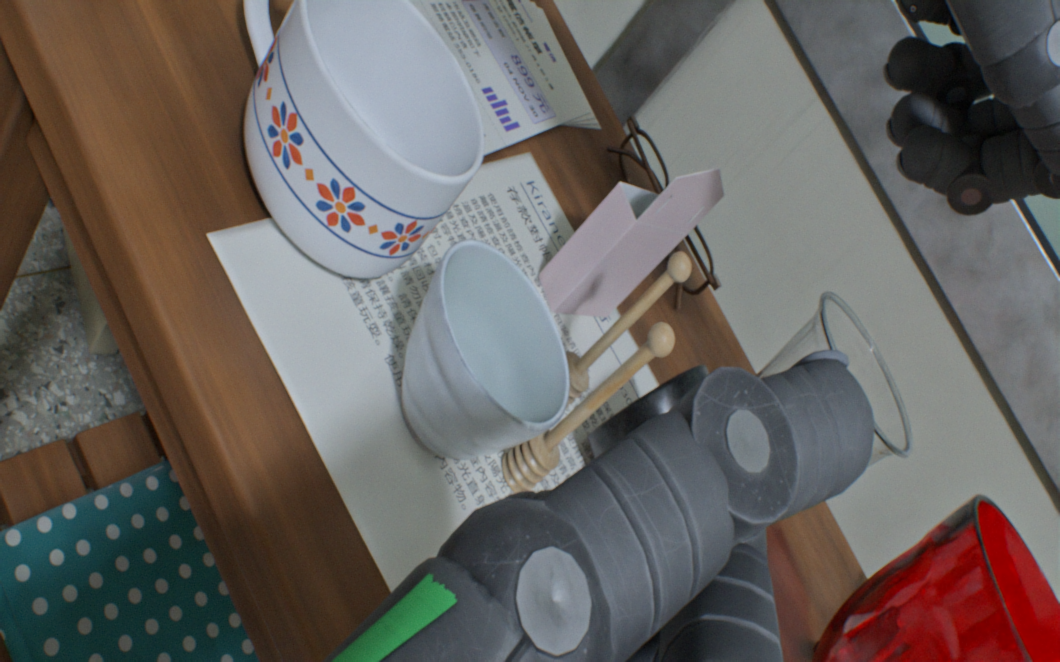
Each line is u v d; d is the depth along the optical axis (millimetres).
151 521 797
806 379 166
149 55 380
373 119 447
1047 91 305
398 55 429
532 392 399
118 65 364
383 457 374
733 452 149
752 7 804
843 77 762
